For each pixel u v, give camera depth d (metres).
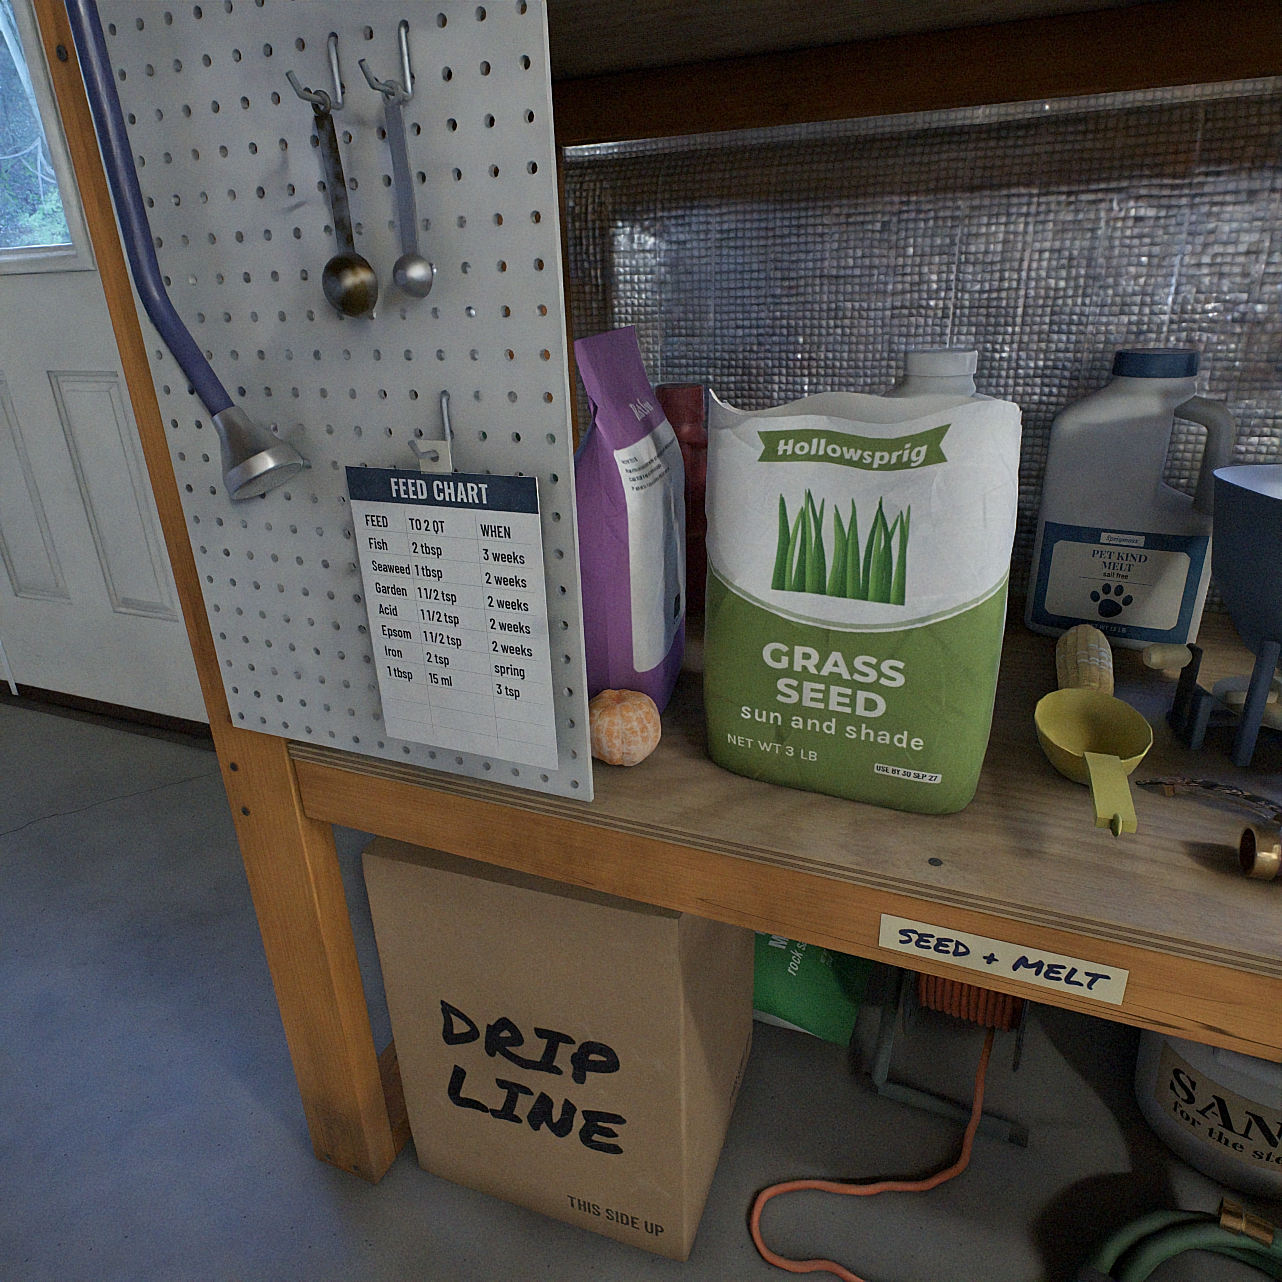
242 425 0.602
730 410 0.658
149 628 1.930
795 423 0.593
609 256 1.198
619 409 0.722
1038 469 1.083
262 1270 0.913
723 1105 0.999
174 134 0.585
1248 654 0.887
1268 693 0.666
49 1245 0.944
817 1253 0.911
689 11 0.780
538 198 0.504
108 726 2.080
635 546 0.713
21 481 1.922
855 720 0.634
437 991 0.878
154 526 1.821
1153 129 0.932
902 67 0.892
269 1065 1.155
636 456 0.706
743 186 1.103
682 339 1.199
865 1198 0.963
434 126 0.512
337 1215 0.965
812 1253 0.911
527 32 0.473
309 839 0.824
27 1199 0.994
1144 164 0.935
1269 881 0.564
